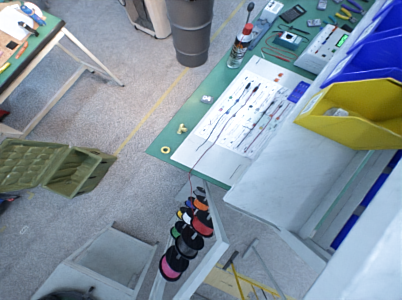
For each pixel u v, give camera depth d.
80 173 1.564
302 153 0.378
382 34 0.324
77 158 1.452
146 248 1.396
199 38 1.250
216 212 0.600
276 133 0.380
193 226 0.597
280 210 0.369
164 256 0.648
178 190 1.569
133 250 1.394
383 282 0.091
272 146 0.378
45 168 1.256
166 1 1.005
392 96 0.295
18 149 1.005
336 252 0.110
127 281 1.377
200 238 0.646
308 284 1.526
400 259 0.092
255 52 0.832
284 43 0.810
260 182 0.372
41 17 0.829
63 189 1.369
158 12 1.339
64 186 1.422
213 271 1.510
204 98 0.788
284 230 0.376
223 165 0.777
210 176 0.773
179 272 0.550
